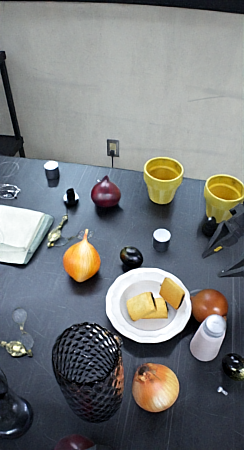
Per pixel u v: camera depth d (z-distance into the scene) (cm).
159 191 86.2
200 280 74.8
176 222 86.6
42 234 81.2
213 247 59.7
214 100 153.2
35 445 51.7
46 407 56.1
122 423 54.6
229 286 73.7
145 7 128.6
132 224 85.9
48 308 69.5
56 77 159.3
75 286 73.3
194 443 52.4
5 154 170.7
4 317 67.8
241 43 131.6
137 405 56.7
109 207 90.0
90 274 71.1
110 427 54.1
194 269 76.8
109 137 180.3
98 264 71.7
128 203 91.1
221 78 144.7
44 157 198.8
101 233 83.8
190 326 67.2
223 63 139.5
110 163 193.2
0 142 178.5
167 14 129.1
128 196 93.0
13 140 179.6
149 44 139.8
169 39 136.6
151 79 151.8
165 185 83.6
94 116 172.2
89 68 153.1
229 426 54.1
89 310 69.5
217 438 52.8
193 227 85.5
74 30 140.6
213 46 135.0
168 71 147.3
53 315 68.5
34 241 78.9
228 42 132.5
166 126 168.8
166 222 86.6
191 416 55.4
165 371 52.8
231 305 70.5
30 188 94.9
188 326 67.2
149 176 83.8
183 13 127.6
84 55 148.7
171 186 84.2
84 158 194.0
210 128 164.6
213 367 61.4
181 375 60.4
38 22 140.3
